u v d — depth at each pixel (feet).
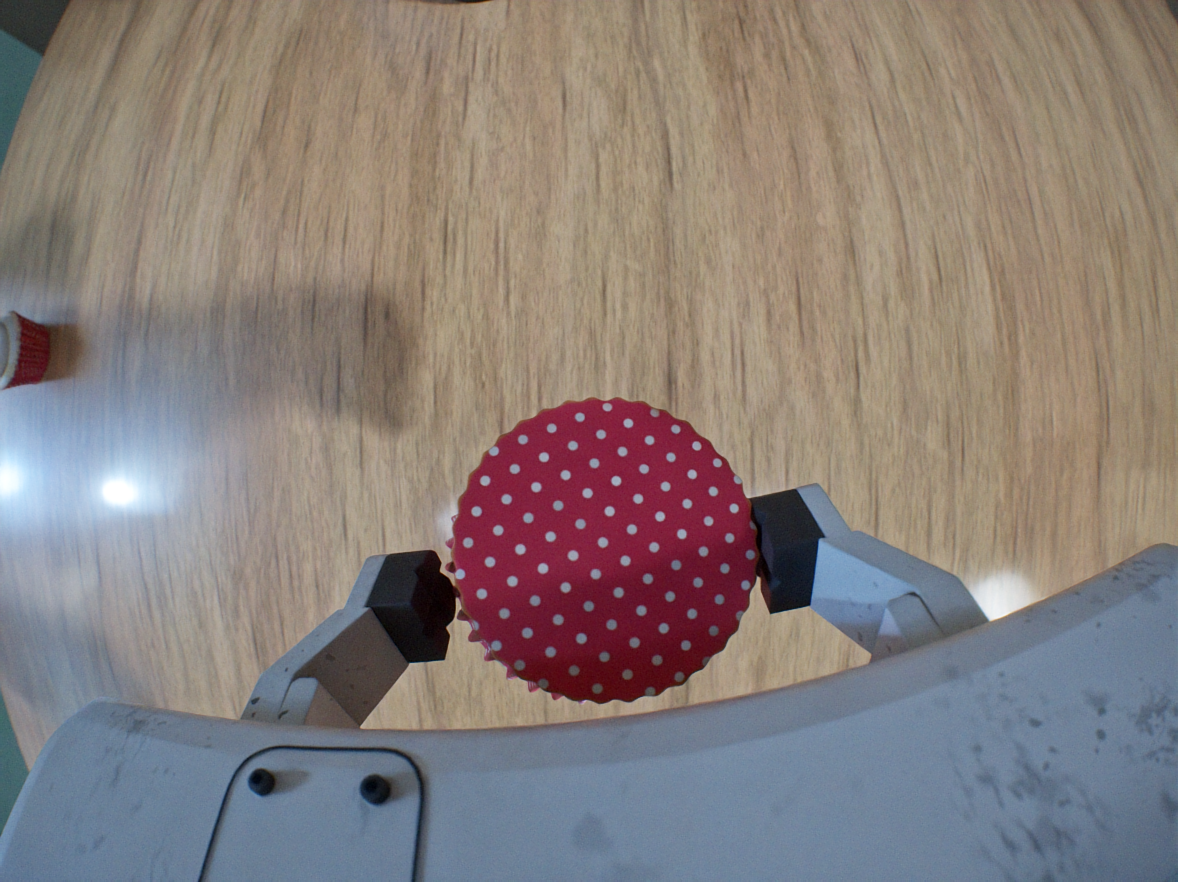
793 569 0.271
